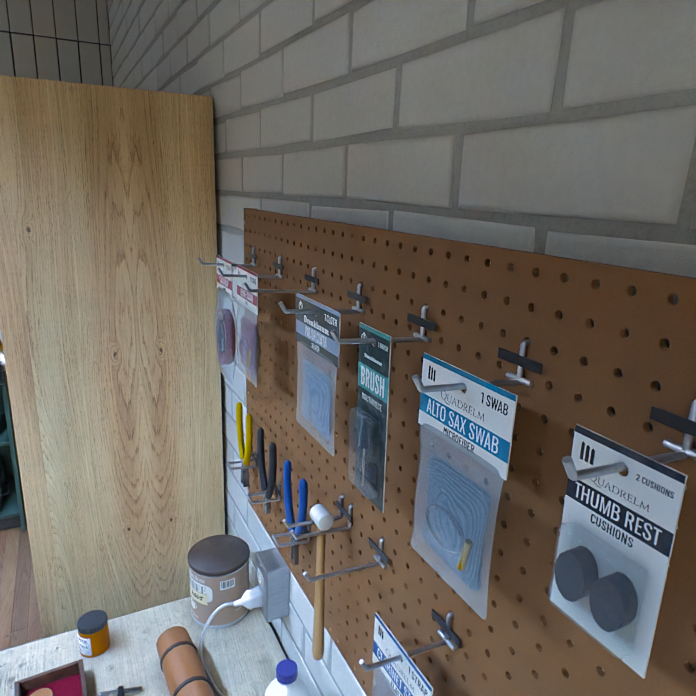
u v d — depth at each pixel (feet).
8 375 3.757
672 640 1.070
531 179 1.422
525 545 1.407
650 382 1.061
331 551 2.541
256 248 3.098
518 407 1.394
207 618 3.771
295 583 3.385
